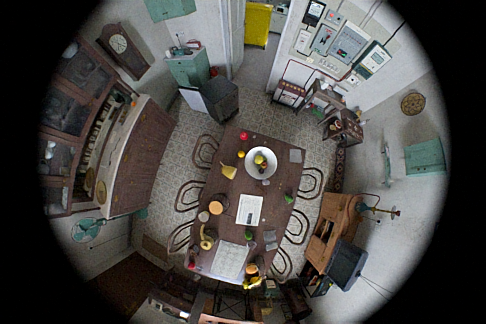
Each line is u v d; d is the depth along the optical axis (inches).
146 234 53.17
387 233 19.25
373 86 33.89
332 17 17.55
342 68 37.21
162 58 47.57
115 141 32.54
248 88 82.89
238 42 61.43
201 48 49.21
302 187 66.55
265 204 36.02
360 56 25.30
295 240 57.81
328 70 43.00
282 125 76.07
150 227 55.08
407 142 20.85
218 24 36.24
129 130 34.06
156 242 52.24
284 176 38.47
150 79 47.64
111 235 32.95
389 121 32.28
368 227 30.91
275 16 87.75
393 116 29.31
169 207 60.16
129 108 36.60
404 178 20.27
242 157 39.54
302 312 21.05
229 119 73.97
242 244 32.22
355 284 17.41
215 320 18.38
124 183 35.73
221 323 17.33
